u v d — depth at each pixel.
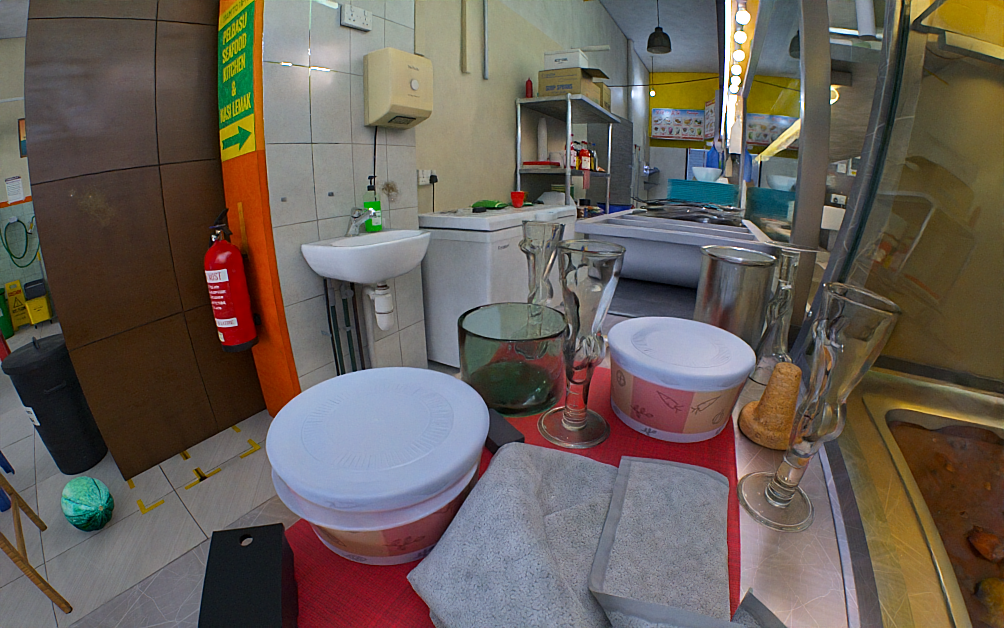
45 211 0.801
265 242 1.255
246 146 1.166
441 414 0.189
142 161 1.071
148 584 0.125
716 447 0.233
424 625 0.131
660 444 0.241
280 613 0.107
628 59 5.544
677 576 0.140
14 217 2.535
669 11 4.144
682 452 0.232
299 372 1.467
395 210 1.771
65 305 0.918
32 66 0.613
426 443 0.167
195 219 1.316
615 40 4.881
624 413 0.264
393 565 0.160
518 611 0.113
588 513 0.171
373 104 1.435
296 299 1.404
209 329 1.454
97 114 0.873
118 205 1.032
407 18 1.529
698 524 0.163
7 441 1.162
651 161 7.963
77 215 0.906
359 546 0.151
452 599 0.125
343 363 1.614
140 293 1.169
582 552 0.156
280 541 0.137
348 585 0.147
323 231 1.454
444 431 0.175
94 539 0.856
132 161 1.038
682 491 0.181
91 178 0.920
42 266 3.008
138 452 1.204
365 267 1.294
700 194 1.404
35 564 0.668
